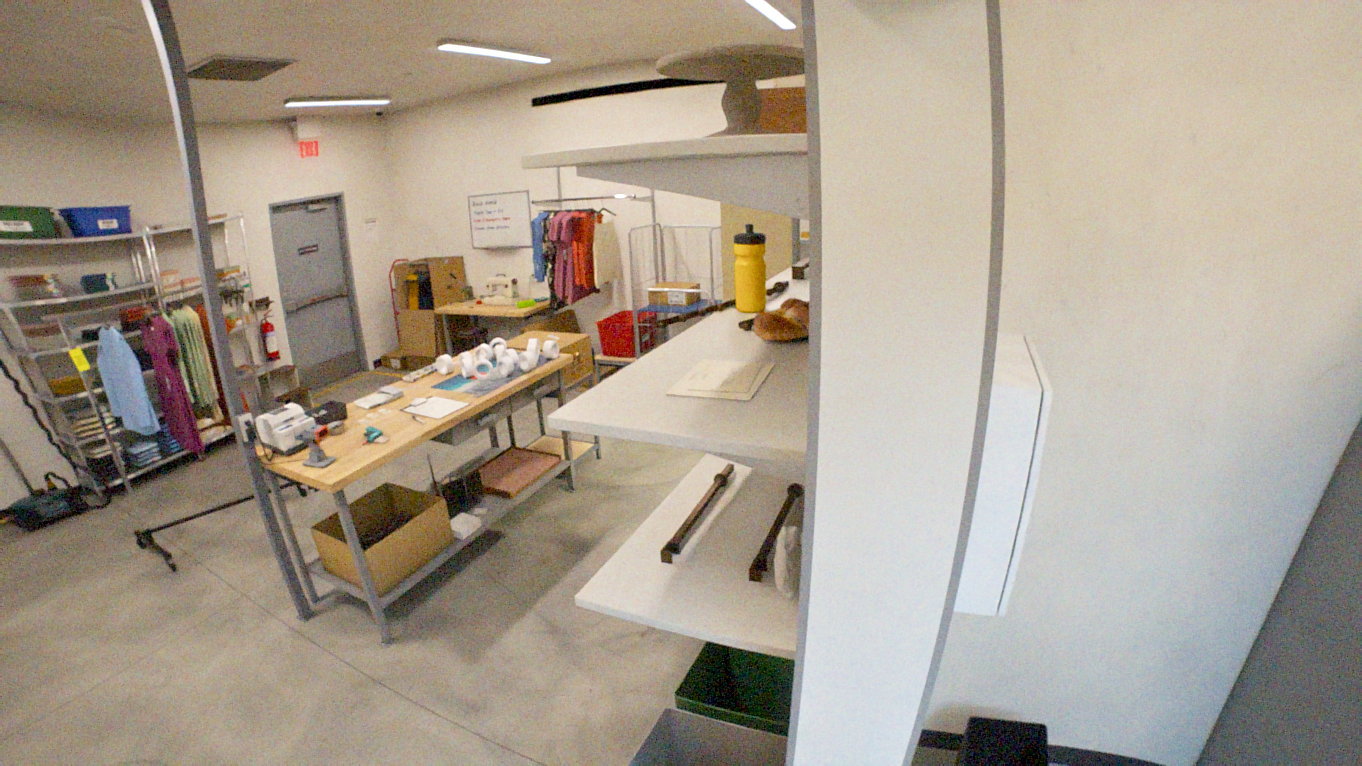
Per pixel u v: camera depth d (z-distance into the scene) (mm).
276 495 2625
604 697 2336
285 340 5782
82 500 3646
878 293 550
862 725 714
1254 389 1206
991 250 496
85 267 3820
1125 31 1103
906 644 651
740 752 1503
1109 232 1269
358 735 2038
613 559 1088
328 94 4622
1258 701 1334
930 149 490
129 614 2602
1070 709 1674
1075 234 1308
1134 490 1414
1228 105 1065
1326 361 1129
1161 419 1334
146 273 4243
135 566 3012
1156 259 1234
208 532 3437
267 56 3018
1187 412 1297
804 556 668
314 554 3287
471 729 2139
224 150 4758
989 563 1032
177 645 2404
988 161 473
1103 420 1406
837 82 502
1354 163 1021
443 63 4351
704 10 3548
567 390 4024
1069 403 1435
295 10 2386
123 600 2708
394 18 2893
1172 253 1211
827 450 618
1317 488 1208
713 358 1109
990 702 1791
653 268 5804
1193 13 1042
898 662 663
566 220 5280
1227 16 1023
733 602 960
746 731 1468
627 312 6008
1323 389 1147
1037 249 1361
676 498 1289
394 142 6617
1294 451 1205
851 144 516
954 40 449
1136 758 1623
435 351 6447
